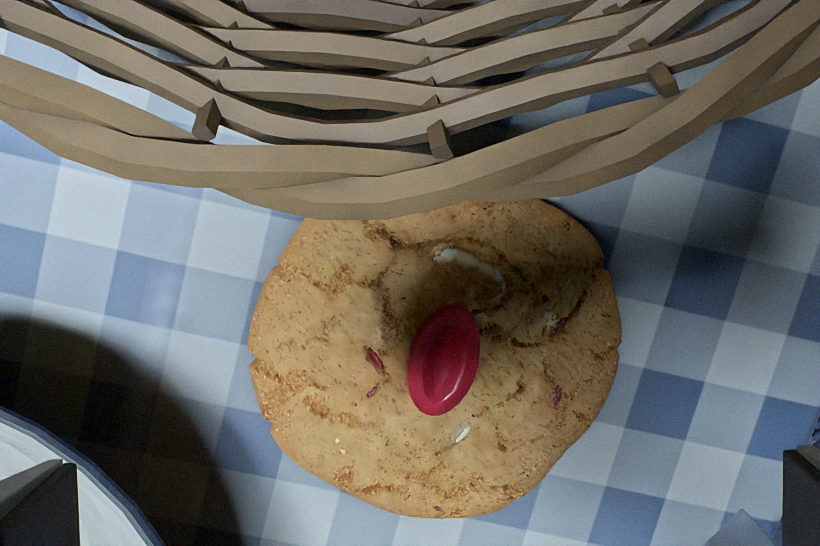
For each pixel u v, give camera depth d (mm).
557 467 340
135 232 314
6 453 323
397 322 309
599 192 320
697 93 230
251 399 329
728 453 343
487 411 317
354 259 306
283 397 318
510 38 251
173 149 226
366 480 325
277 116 239
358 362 311
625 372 334
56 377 323
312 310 310
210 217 314
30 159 308
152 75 235
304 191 232
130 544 290
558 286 312
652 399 337
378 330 309
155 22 245
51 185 310
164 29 245
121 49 233
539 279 310
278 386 317
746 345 335
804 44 232
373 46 255
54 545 171
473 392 315
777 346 335
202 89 236
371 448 319
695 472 344
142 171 227
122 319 320
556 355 316
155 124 229
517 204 308
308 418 317
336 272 307
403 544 343
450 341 308
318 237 308
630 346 332
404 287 306
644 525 347
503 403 318
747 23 239
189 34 246
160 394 326
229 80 242
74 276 316
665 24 245
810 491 168
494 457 321
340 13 266
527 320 312
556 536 346
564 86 239
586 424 328
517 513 343
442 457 320
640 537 348
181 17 301
